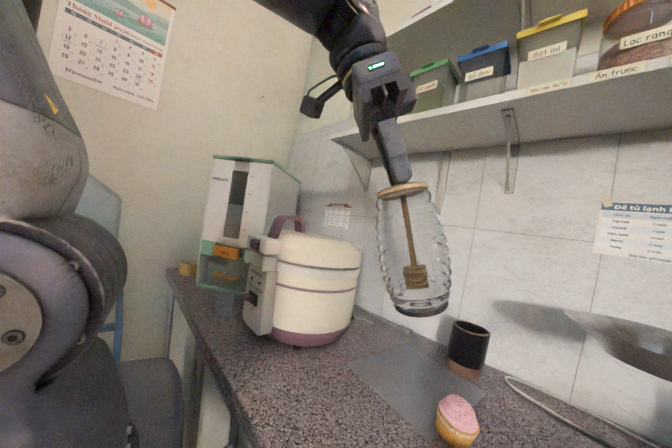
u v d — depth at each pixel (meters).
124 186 0.823
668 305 0.362
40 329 0.113
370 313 0.798
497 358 0.539
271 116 1.208
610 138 0.431
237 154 1.111
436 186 0.697
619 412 0.388
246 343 0.501
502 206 0.565
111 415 0.165
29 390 0.117
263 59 1.129
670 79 0.278
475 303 0.589
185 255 1.006
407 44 0.625
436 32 0.569
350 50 0.247
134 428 0.214
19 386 0.113
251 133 1.145
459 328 0.497
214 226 0.784
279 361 0.456
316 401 0.363
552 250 0.485
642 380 0.373
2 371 0.107
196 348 0.602
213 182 0.784
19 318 0.108
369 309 0.834
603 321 0.339
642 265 0.388
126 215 0.839
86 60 0.700
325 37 0.270
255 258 0.488
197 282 0.801
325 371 0.446
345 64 0.249
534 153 0.523
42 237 0.119
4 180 0.107
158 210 0.911
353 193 0.945
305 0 0.221
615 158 0.424
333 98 1.114
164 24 0.829
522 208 0.533
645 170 0.395
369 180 0.891
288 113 1.278
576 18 0.361
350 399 0.379
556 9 0.452
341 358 0.501
